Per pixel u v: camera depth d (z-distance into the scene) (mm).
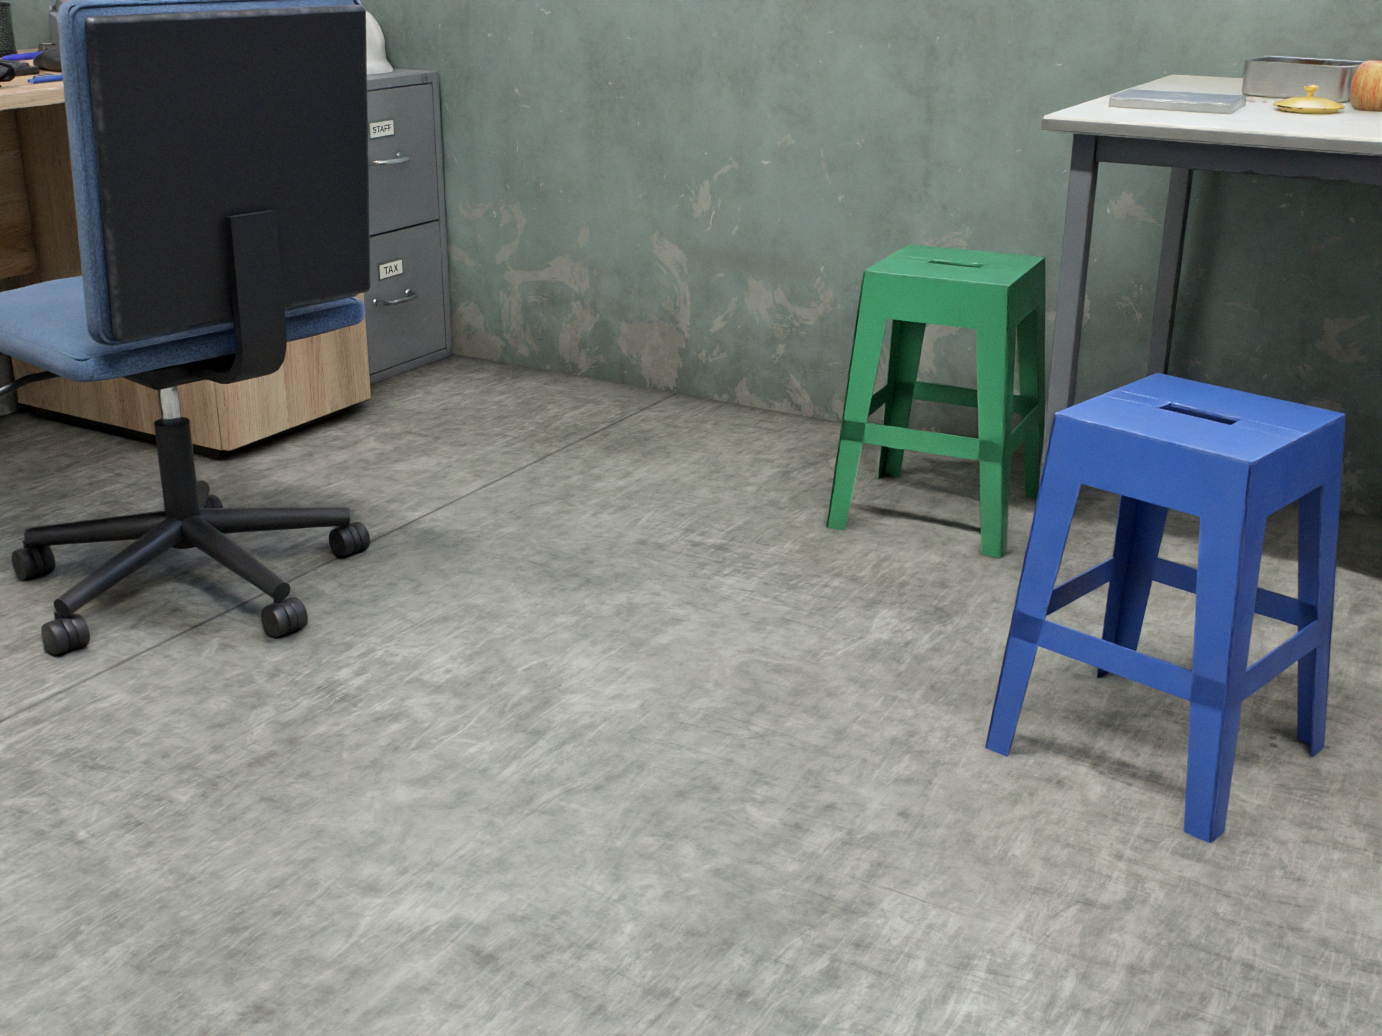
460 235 3586
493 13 3346
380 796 1851
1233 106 2128
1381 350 2646
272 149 2029
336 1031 1462
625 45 3206
